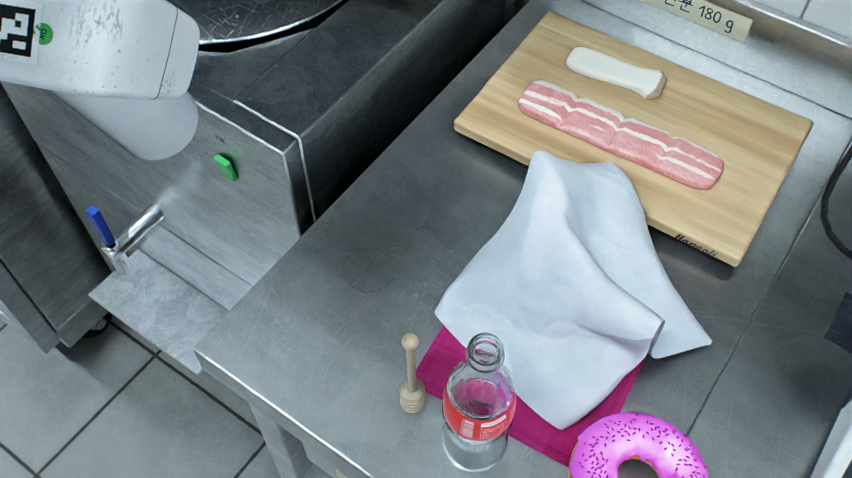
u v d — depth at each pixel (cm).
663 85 83.9
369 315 72.8
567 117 81.2
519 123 82.0
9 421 158.2
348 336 71.6
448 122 85.6
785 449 65.9
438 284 74.6
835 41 80.9
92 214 96.1
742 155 79.6
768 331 71.8
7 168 121.7
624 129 79.9
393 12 84.7
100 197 118.4
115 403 160.2
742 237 74.2
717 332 71.8
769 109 83.0
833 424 67.1
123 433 156.8
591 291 63.8
